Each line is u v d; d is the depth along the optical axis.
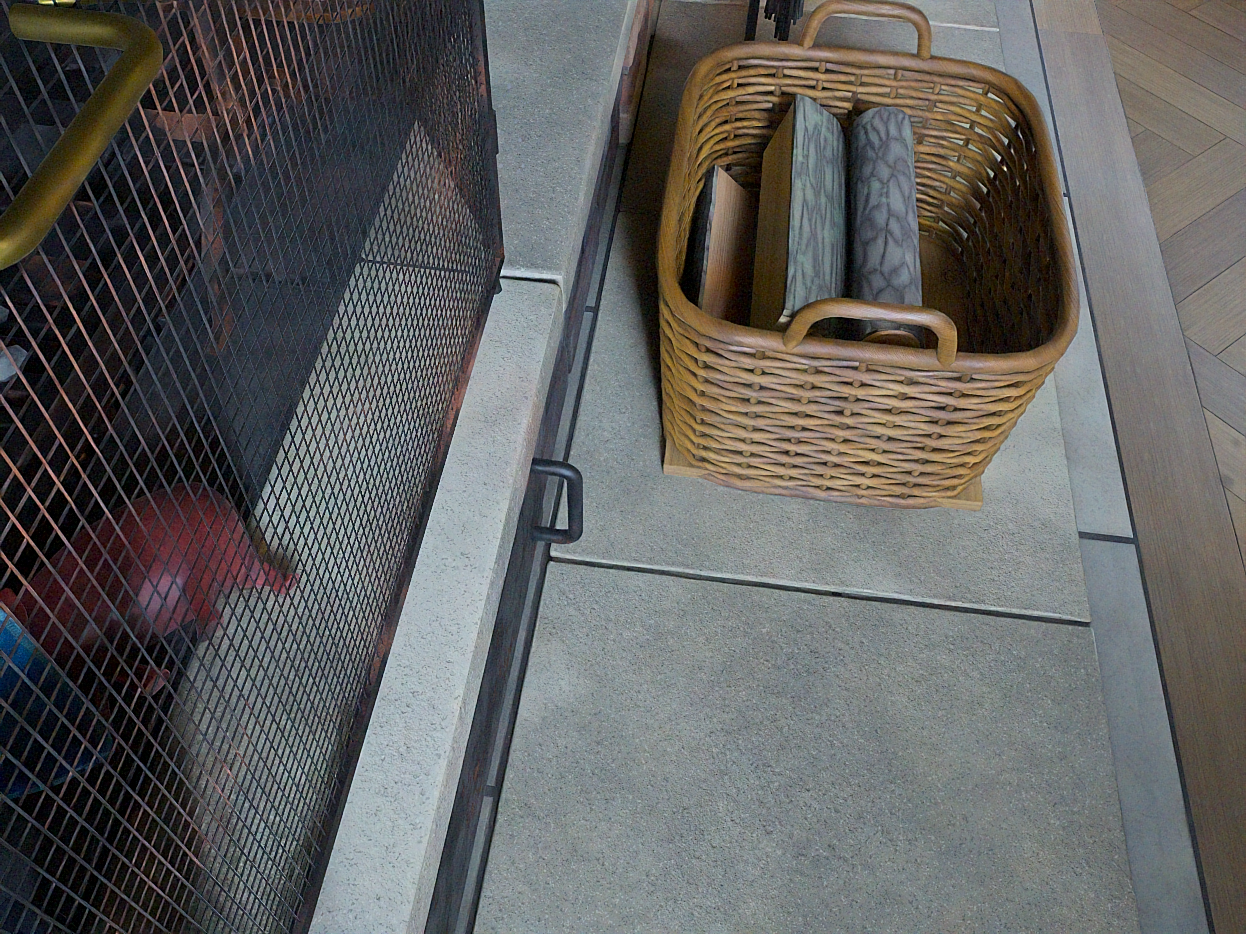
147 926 0.504
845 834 0.876
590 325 1.227
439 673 0.588
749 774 0.904
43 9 0.217
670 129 1.449
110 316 0.682
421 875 0.526
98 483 0.657
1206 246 1.344
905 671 0.967
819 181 1.064
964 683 0.962
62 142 0.191
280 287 0.385
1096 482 1.111
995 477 1.105
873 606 1.007
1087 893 0.854
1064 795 0.902
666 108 1.478
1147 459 1.133
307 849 0.492
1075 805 0.897
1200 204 1.395
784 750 0.918
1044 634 0.995
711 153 1.230
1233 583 1.042
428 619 0.608
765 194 1.135
